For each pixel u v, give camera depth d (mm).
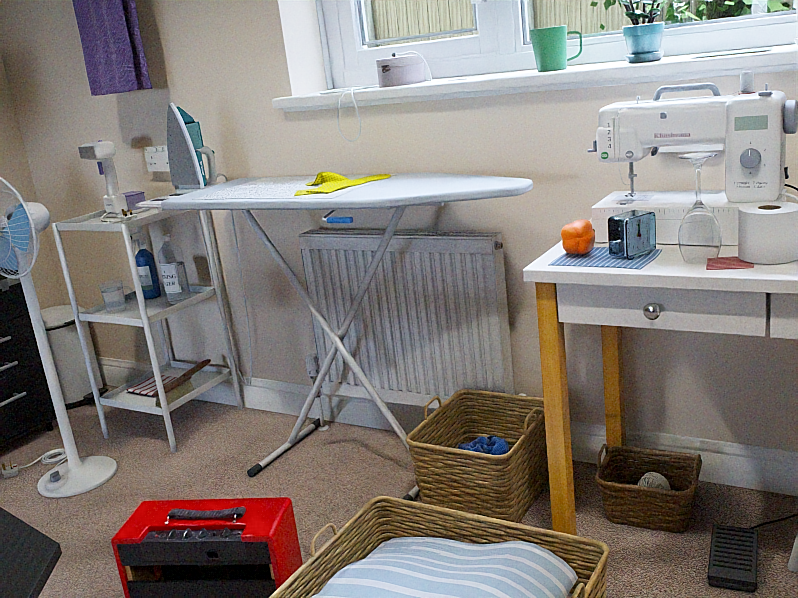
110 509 2448
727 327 1554
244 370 3031
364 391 2629
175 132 2503
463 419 2418
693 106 1684
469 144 2278
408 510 1985
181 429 2939
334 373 2673
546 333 1751
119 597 2025
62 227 2694
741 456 2145
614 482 2024
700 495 2154
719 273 1530
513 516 2084
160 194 2964
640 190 2076
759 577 1819
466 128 2267
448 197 1961
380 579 1670
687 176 2007
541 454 2220
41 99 3131
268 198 2181
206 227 2837
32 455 2876
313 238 2538
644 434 2275
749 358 2069
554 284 1707
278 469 2565
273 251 2418
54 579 2132
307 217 2652
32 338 2956
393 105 2361
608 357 2165
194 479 2566
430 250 2334
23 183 3279
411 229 2463
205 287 2944
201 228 2876
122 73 2639
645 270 1603
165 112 2825
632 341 2215
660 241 1763
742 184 1668
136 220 2594
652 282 1578
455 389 2451
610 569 1906
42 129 3184
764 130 1616
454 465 2078
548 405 1804
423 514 1968
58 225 2701
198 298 2847
